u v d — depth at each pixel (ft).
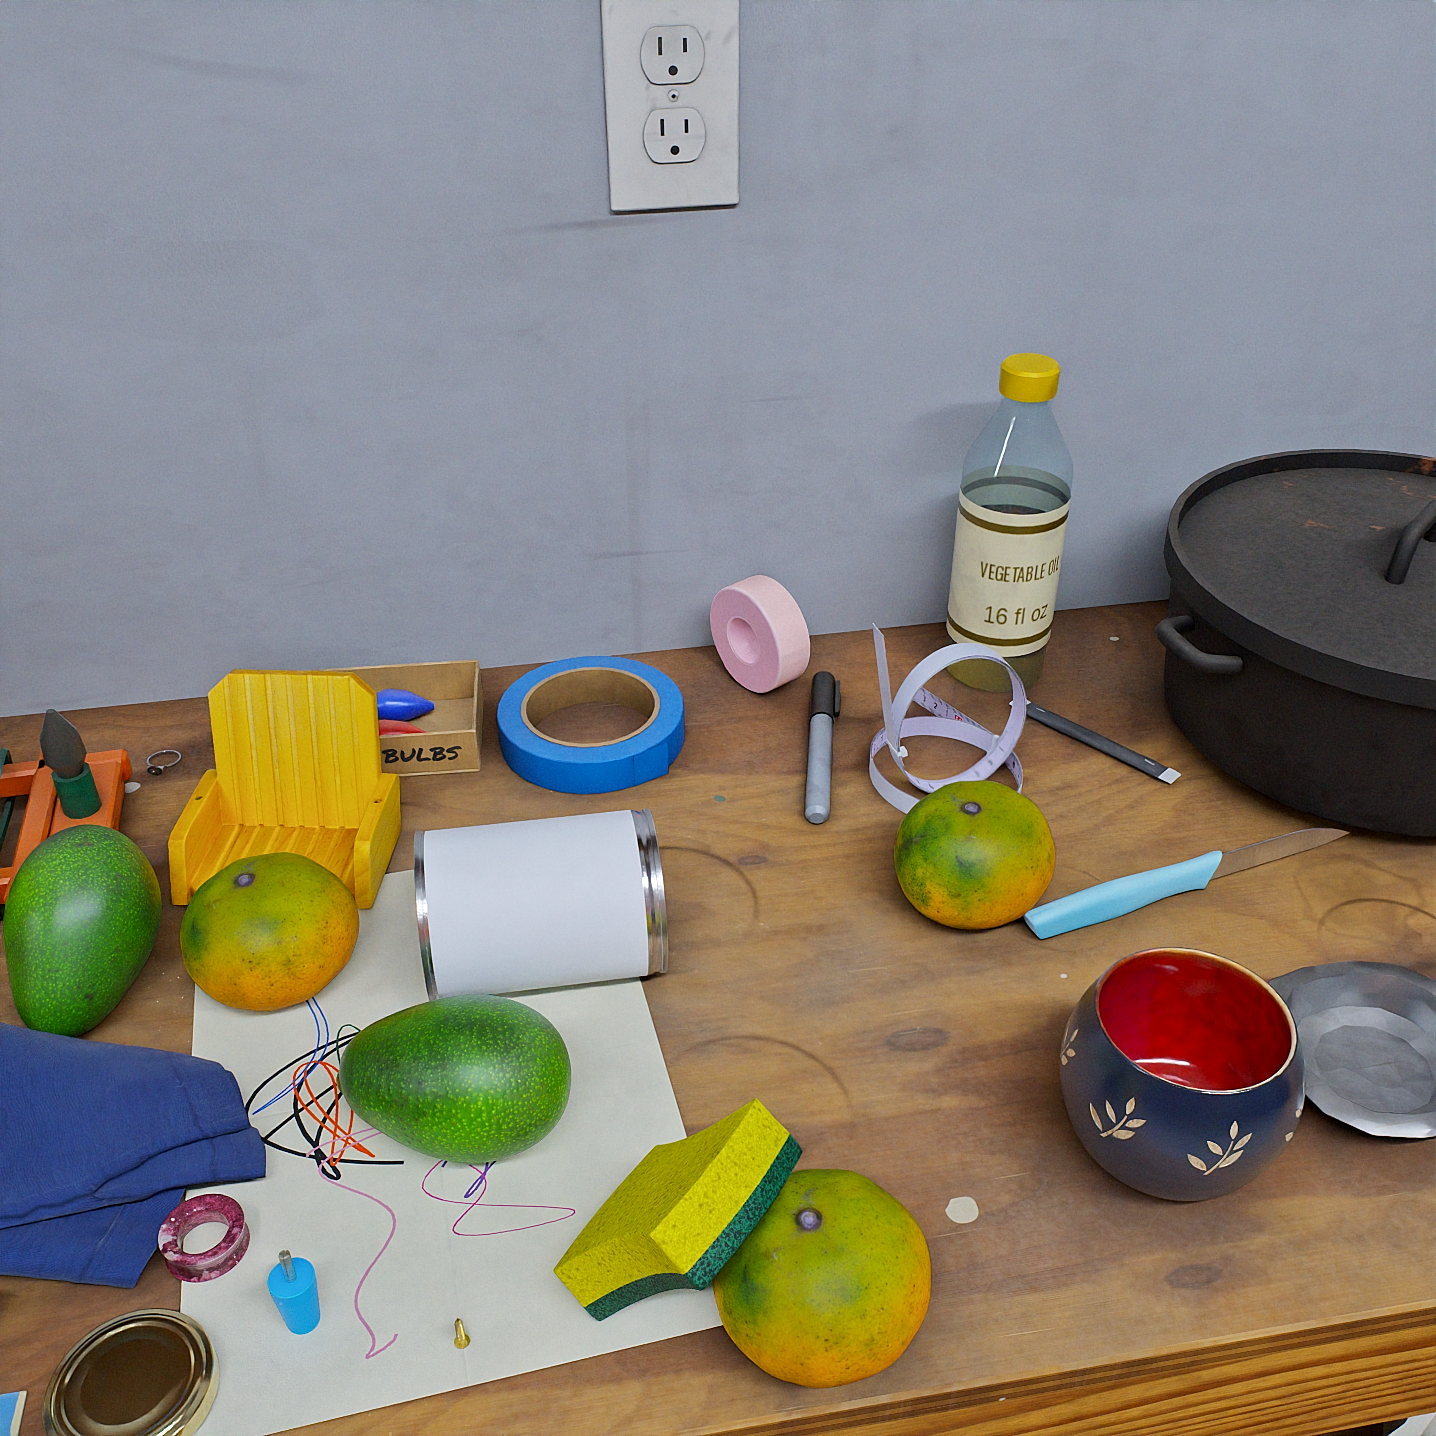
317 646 2.976
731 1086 2.155
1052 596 2.884
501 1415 1.750
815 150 2.574
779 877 2.528
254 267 2.524
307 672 2.528
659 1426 1.738
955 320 2.805
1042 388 2.642
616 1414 1.750
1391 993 2.230
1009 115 2.597
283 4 2.301
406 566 2.906
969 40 2.511
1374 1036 2.207
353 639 2.981
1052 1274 1.898
